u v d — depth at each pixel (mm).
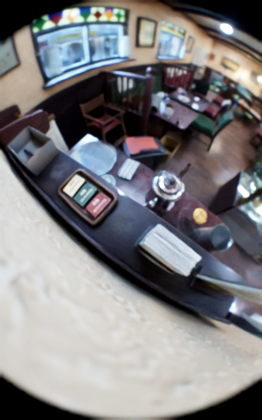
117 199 321
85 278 139
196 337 116
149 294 268
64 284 93
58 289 80
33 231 136
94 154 752
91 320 70
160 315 161
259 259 1302
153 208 553
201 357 60
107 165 729
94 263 230
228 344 101
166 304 257
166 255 180
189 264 178
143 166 742
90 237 264
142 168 737
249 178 1069
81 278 131
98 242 278
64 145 828
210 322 255
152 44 819
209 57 1534
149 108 1141
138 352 55
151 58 1123
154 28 481
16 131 369
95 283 145
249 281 1291
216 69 2315
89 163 730
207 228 509
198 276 244
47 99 740
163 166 1769
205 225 652
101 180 347
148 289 320
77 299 86
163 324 129
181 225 647
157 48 948
